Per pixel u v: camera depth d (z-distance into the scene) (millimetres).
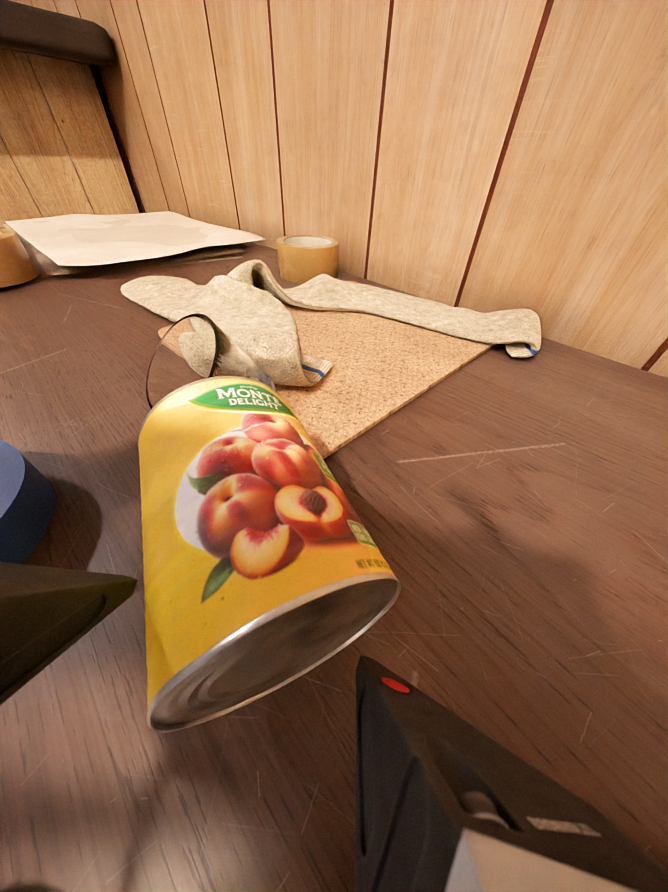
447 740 54
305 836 90
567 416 247
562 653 127
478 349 319
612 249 301
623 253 297
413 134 377
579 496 187
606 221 296
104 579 83
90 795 94
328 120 445
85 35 691
